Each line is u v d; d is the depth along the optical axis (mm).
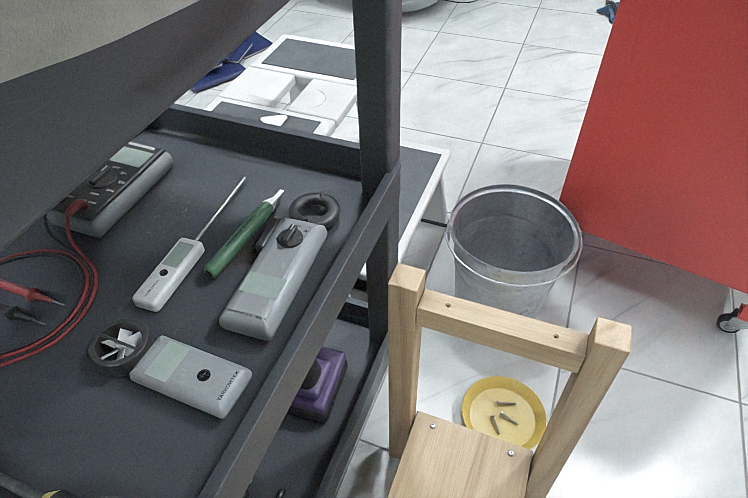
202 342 541
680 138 882
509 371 1033
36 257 627
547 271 904
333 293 539
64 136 200
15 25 153
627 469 905
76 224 631
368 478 905
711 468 903
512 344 590
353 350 918
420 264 1223
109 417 490
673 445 930
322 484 728
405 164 1132
